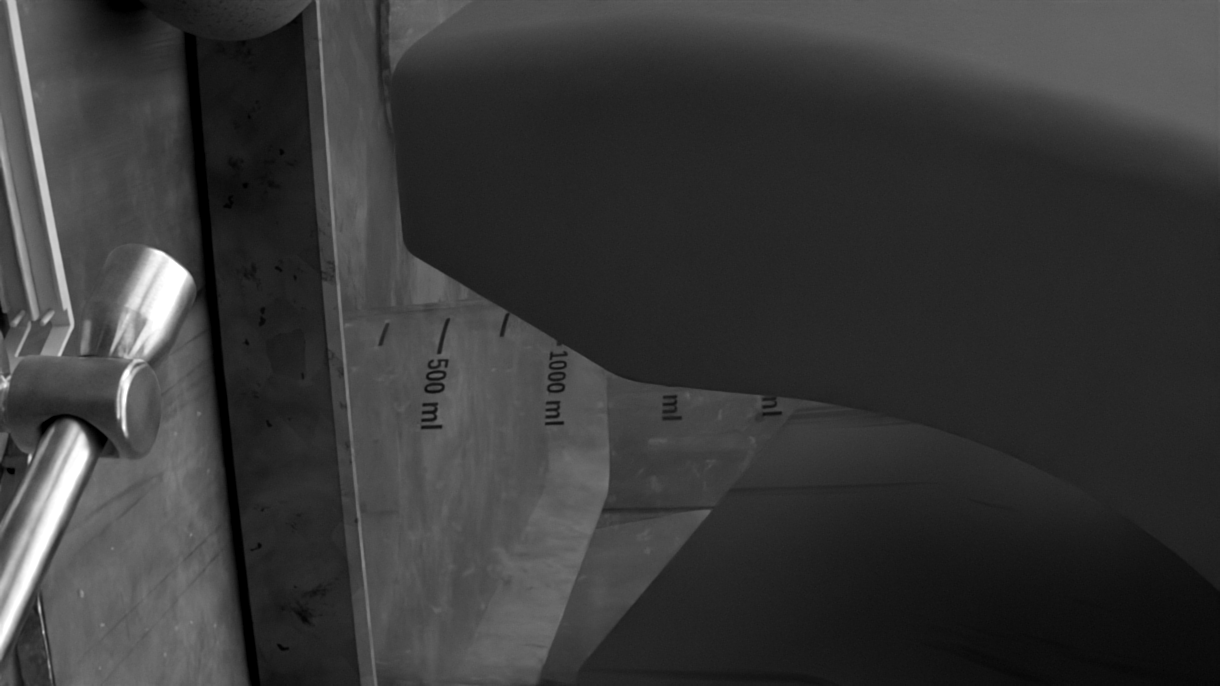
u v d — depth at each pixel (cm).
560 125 13.0
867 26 11.3
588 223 13.3
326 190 50.2
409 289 75.7
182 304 25.5
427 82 14.1
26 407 24.1
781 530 18.3
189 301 25.7
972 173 10.7
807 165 11.5
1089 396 11.0
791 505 18.7
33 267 38.1
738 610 17.4
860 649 16.1
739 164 11.9
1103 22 10.9
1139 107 10.1
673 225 12.6
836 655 16.1
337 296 50.8
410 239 15.1
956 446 18.3
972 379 11.5
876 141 11.0
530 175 13.5
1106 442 11.1
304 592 53.1
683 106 12.0
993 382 11.4
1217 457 10.7
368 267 69.2
